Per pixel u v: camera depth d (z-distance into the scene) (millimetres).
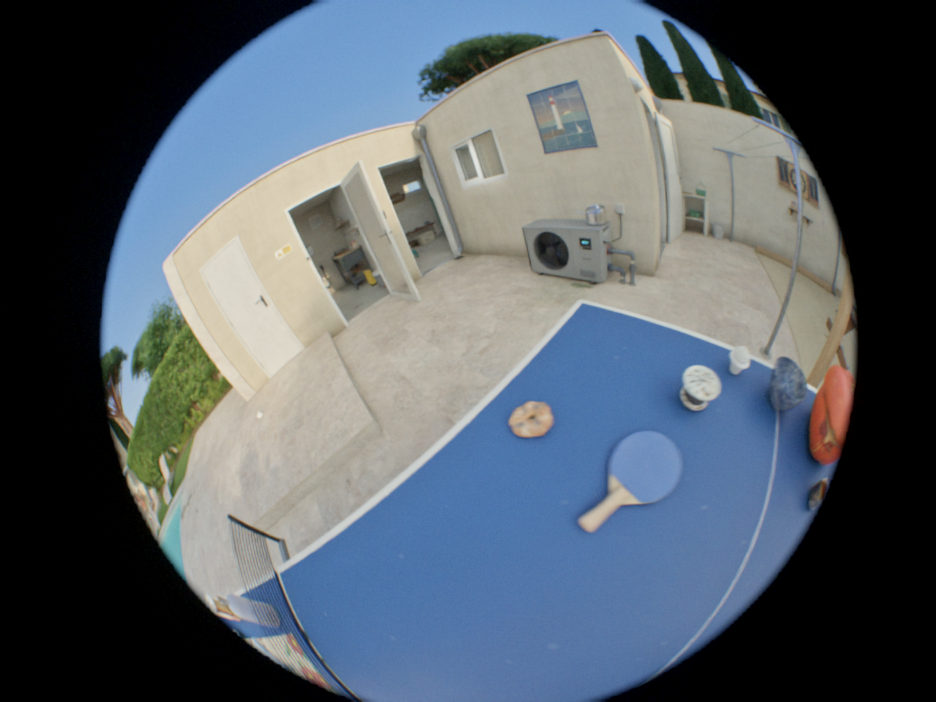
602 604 163
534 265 2681
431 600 235
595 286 2219
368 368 2256
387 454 1395
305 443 1437
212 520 813
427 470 472
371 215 2490
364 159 2557
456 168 3019
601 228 1823
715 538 145
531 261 2674
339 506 1118
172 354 2136
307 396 1936
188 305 1352
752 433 233
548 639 134
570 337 671
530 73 1275
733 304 1339
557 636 135
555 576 237
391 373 2077
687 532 193
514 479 409
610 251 2011
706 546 146
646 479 302
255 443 1569
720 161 1516
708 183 2023
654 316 1629
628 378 497
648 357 518
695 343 482
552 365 611
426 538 345
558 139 1772
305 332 2891
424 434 1458
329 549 326
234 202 1485
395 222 3320
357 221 2835
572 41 682
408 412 1650
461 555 308
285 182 1930
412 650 131
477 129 2276
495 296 2622
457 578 270
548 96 1418
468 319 2403
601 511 286
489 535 331
